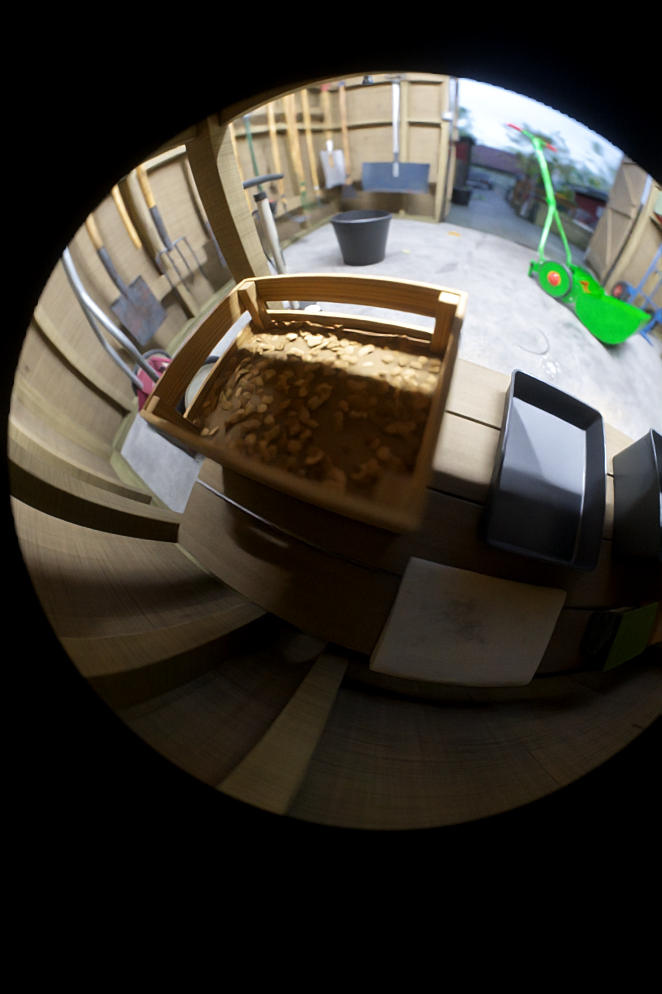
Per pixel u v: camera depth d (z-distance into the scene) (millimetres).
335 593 289
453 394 403
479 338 747
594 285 811
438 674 227
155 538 255
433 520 327
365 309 804
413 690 284
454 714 209
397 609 270
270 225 412
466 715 204
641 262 608
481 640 249
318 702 147
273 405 270
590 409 340
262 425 259
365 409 260
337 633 266
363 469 237
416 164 770
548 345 753
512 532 315
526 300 877
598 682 197
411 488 145
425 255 1017
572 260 1362
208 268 759
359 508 138
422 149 662
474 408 393
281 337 316
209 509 328
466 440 371
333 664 243
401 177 907
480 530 295
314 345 302
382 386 272
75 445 308
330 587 292
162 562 327
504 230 1460
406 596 277
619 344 831
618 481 319
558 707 165
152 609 177
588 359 746
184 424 230
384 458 238
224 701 111
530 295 902
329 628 268
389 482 146
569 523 314
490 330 767
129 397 629
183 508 531
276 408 269
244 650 243
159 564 311
